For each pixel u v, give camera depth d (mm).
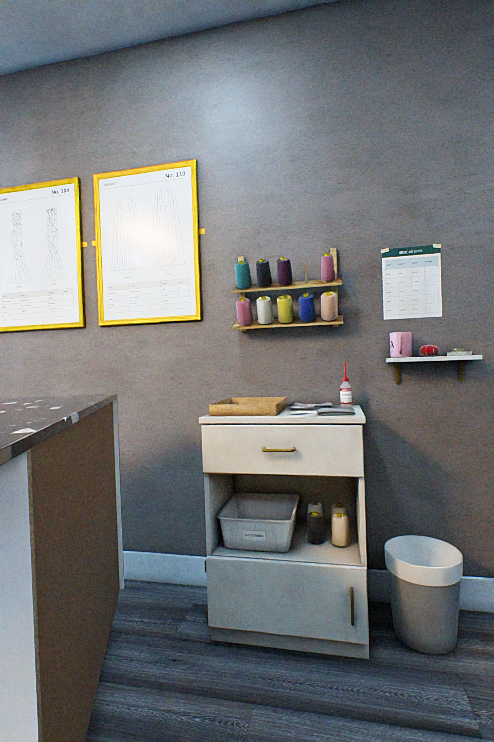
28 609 569
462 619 1526
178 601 1704
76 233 1914
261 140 1728
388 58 1611
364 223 1645
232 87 1751
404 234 1613
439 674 1263
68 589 820
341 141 1657
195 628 1524
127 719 1137
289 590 1350
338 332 1676
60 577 767
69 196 1921
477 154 1550
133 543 1900
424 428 1612
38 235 1963
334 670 1293
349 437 1297
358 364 1662
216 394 1796
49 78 1943
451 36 1560
